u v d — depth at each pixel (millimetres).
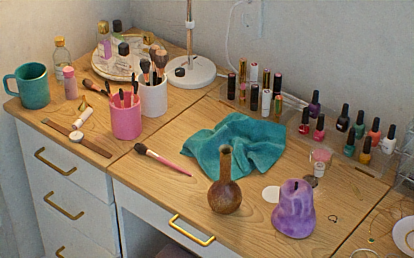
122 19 2125
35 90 1745
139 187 1575
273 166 1629
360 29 1625
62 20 1925
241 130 1692
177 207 1528
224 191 1466
